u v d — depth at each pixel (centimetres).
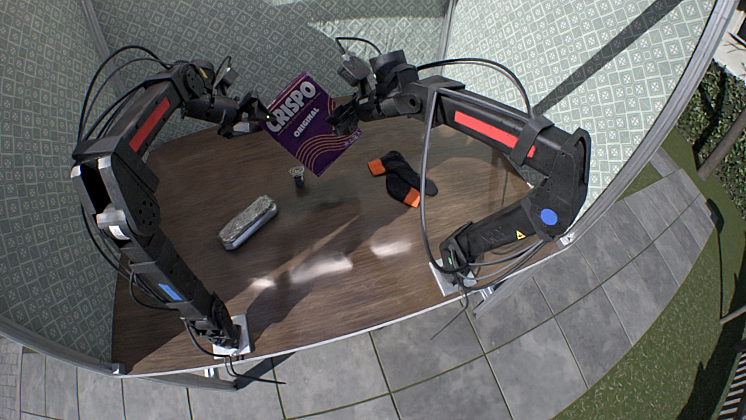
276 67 89.1
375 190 78.4
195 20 62.9
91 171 20.6
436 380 112.1
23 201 25.3
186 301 36.3
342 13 80.3
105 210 22.8
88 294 43.3
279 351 51.8
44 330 25.1
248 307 57.0
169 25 59.7
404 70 40.3
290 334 54.2
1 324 13.6
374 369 115.2
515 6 60.1
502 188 80.9
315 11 76.8
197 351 49.6
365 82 46.3
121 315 51.3
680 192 202.7
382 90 43.2
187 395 98.5
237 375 48.3
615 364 108.3
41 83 27.4
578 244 157.2
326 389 108.7
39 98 27.8
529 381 109.2
